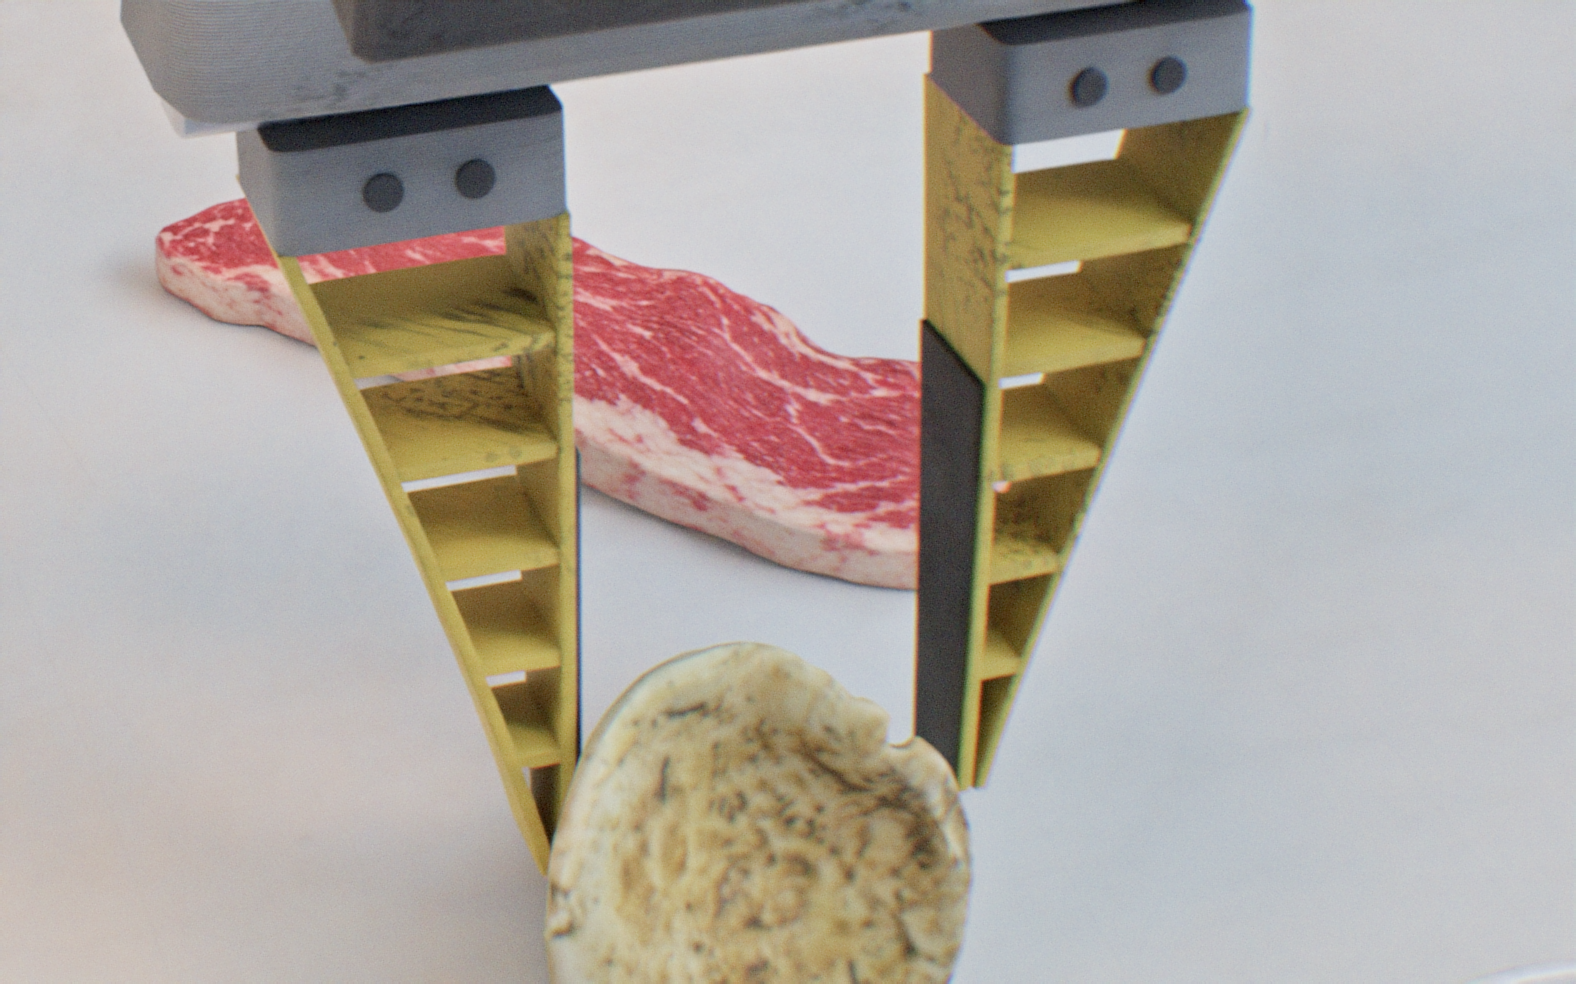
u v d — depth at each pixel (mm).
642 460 466
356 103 333
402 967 411
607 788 374
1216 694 443
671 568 463
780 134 536
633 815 379
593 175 528
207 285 498
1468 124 537
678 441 470
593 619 456
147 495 475
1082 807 428
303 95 331
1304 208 521
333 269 497
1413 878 416
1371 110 540
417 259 498
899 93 544
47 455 482
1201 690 443
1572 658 445
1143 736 437
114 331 502
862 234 517
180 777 436
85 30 558
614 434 470
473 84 334
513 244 371
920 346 390
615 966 375
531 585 387
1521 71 548
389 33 265
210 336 501
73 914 418
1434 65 549
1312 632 451
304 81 330
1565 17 560
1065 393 390
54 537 469
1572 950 406
